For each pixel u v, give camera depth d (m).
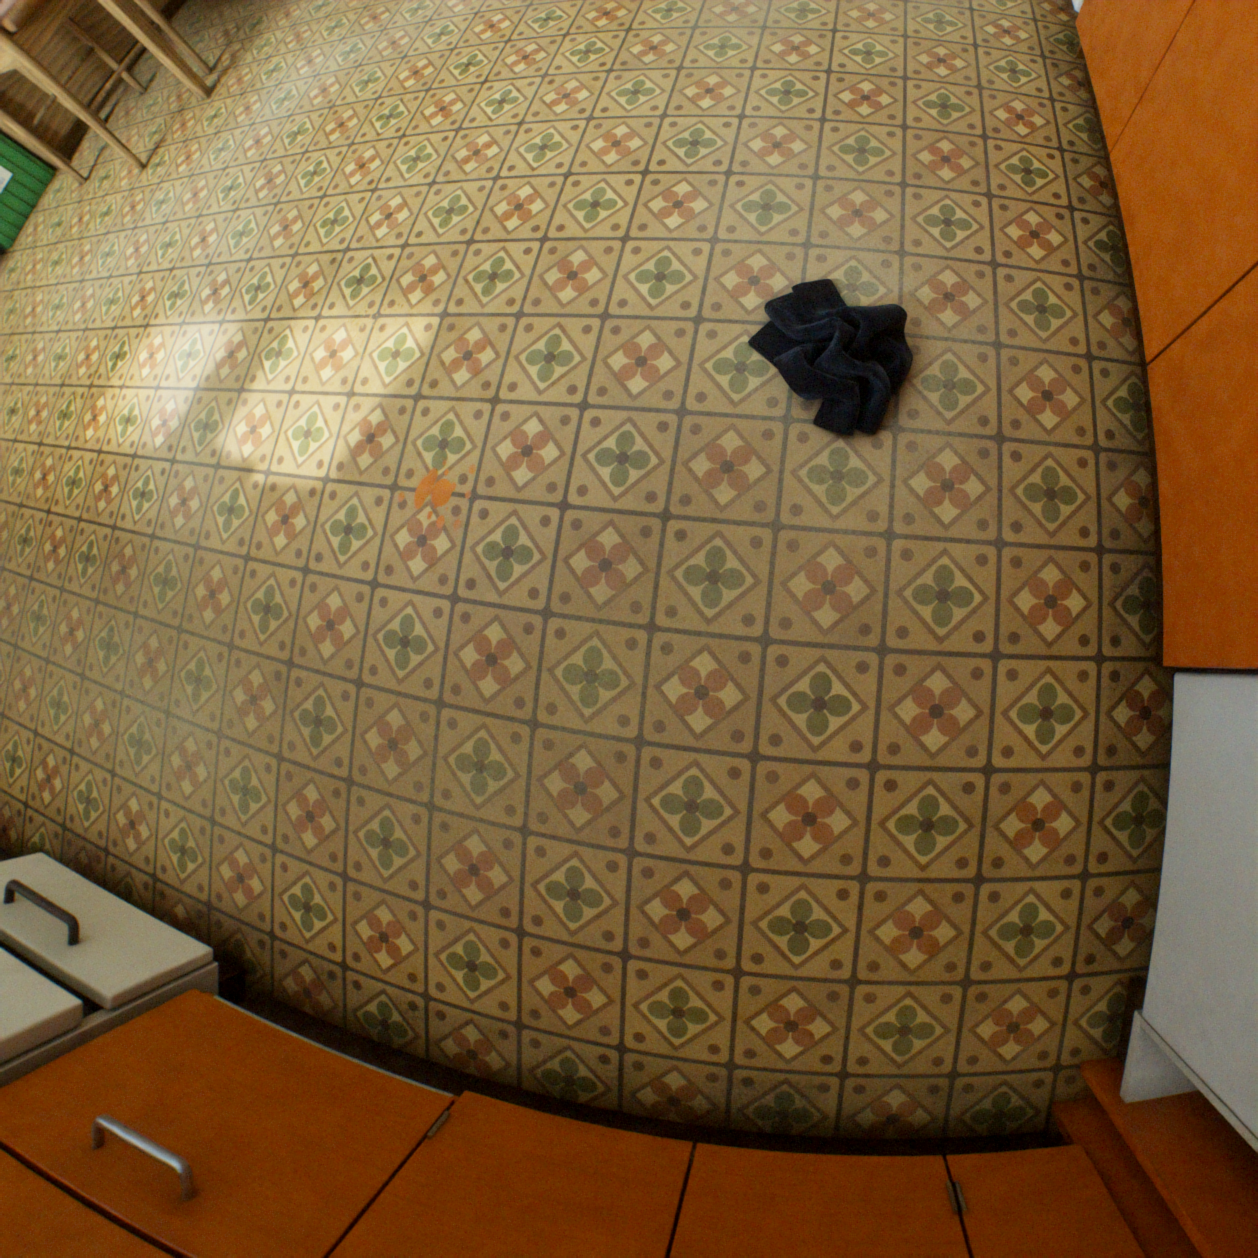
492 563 0.764
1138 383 0.852
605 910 0.645
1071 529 0.790
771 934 0.644
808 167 0.949
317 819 0.652
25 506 0.759
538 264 0.893
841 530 0.786
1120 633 0.752
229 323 0.871
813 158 0.955
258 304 0.882
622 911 0.646
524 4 1.108
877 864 0.672
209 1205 0.235
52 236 0.967
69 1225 0.173
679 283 0.883
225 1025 0.429
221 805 0.643
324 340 0.858
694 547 0.776
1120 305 0.889
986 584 0.769
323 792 0.664
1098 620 0.757
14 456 0.789
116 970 0.406
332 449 0.805
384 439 0.810
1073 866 0.668
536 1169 0.392
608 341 0.855
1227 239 0.553
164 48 0.906
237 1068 0.380
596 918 0.642
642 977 0.621
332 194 0.951
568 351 0.850
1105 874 0.664
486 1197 0.342
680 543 0.777
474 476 0.797
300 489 0.786
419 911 0.628
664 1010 0.609
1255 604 0.489
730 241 0.905
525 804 0.679
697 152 0.958
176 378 0.840
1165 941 0.523
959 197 0.938
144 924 0.503
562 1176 0.391
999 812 0.690
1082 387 0.847
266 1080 0.382
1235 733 0.502
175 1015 0.407
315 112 1.029
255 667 0.707
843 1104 0.574
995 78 1.030
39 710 0.651
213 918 0.590
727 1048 0.596
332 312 0.873
